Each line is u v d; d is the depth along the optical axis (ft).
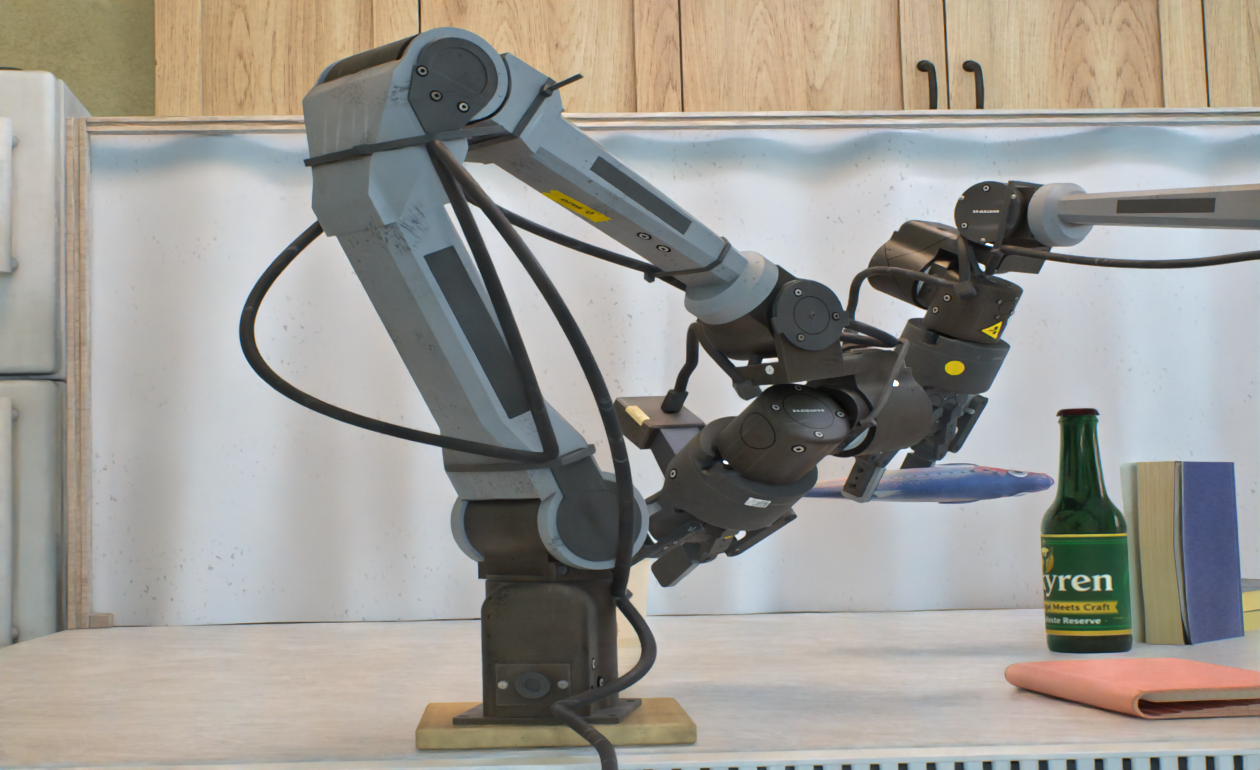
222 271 6.790
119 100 9.659
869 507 6.806
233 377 6.769
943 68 8.918
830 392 3.760
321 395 6.807
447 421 3.289
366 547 6.739
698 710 3.642
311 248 6.858
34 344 7.212
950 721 3.390
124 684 4.407
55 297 7.271
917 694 3.868
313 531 6.770
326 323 6.828
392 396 6.785
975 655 4.800
